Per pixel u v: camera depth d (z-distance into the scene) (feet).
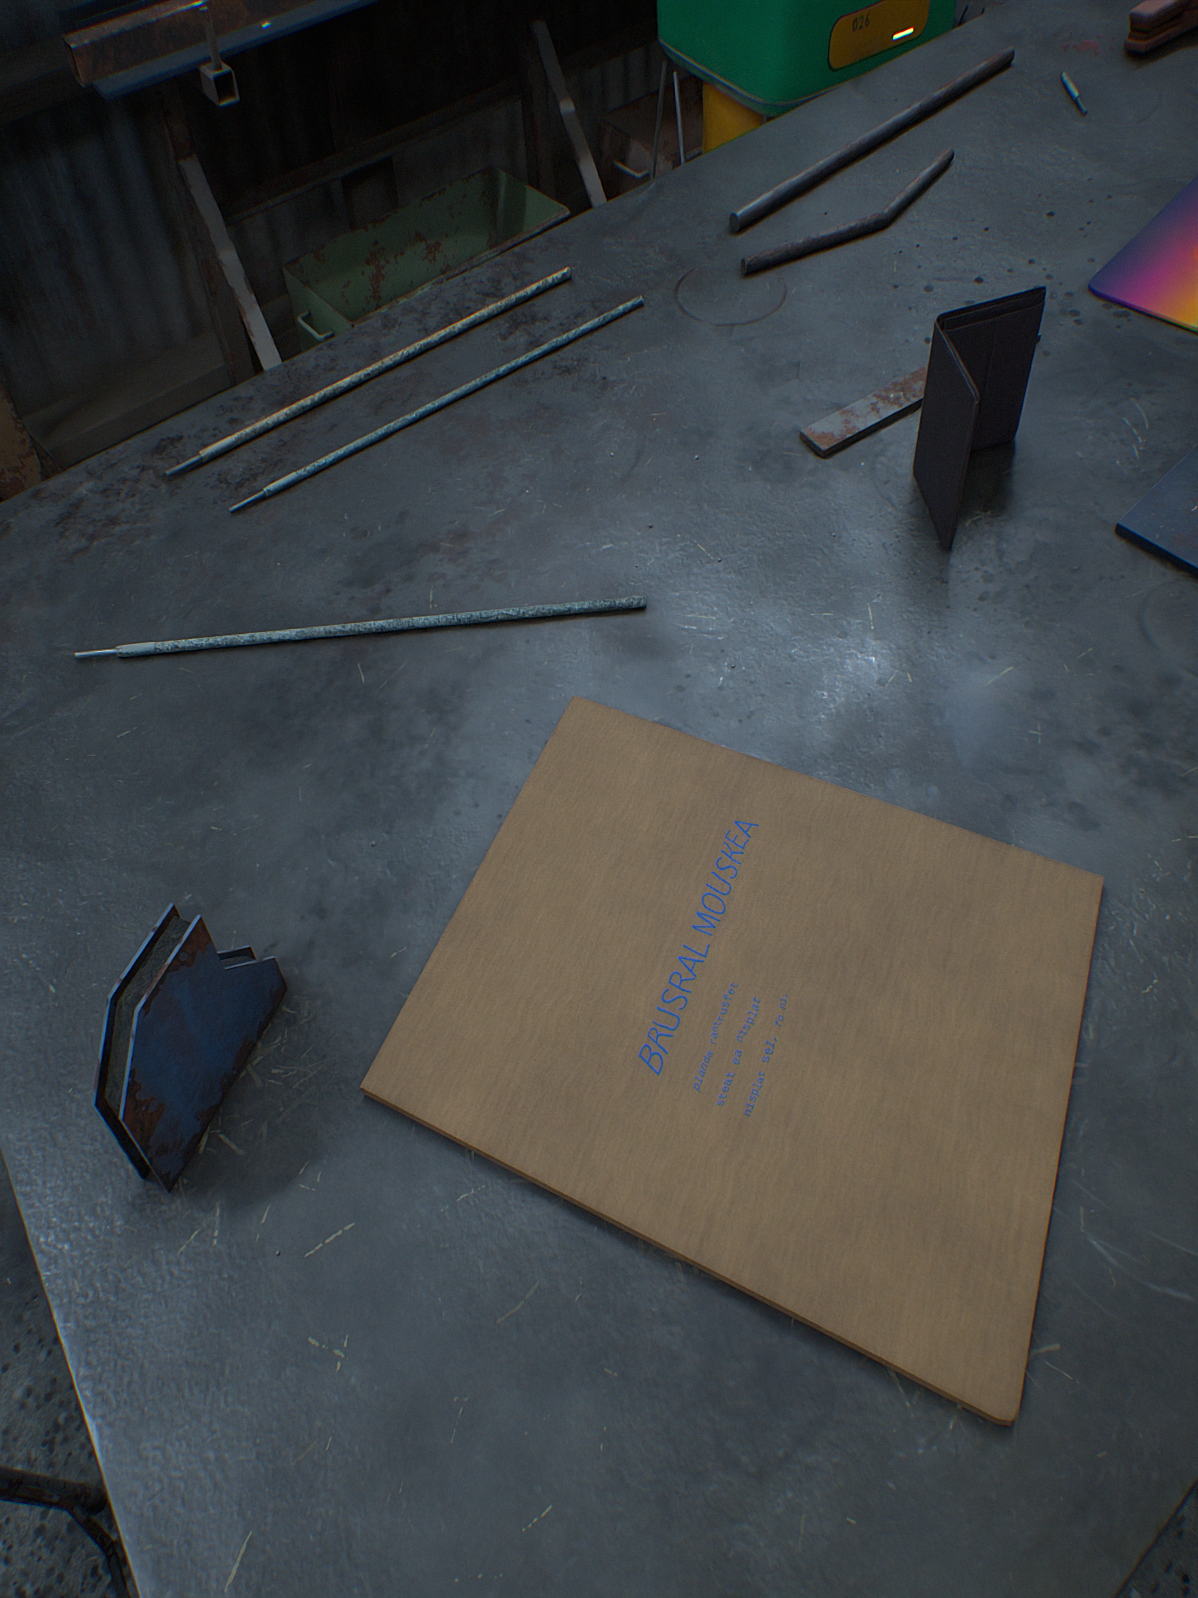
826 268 2.751
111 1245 1.409
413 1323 1.325
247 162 7.708
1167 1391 1.223
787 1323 1.294
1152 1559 3.413
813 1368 1.263
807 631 1.984
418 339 2.696
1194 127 3.048
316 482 2.372
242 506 2.325
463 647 2.028
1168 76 3.256
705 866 1.674
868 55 4.197
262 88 7.541
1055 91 3.261
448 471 2.359
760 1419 1.236
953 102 3.273
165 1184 1.429
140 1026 1.317
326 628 2.059
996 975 1.527
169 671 2.050
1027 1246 1.310
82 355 7.635
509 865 1.702
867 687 1.892
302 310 7.363
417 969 1.623
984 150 3.070
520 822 1.751
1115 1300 1.282
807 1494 1.189
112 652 2.074
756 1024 1.510
